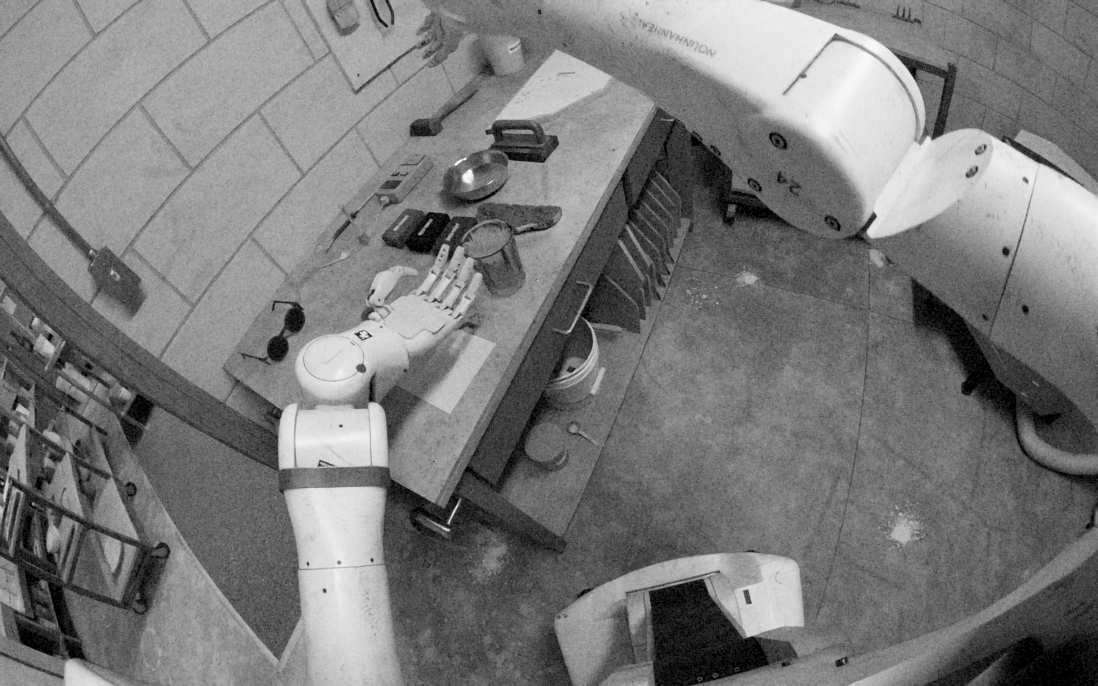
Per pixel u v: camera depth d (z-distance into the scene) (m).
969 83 0.966
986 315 0.122
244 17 0.618
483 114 1.092
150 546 1.549
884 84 0.140
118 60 0.421
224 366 0.843
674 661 0.362
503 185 0.869
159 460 2.059
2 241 0.318
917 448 1.074
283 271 0.938
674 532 1.209
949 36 0.869
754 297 1.543
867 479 1.093
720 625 0.479
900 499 1.022
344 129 0.958
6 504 0.755
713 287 1.618
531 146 0.872
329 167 0.960
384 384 0.451
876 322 1.334
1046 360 0.093
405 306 0.516
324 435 0.349
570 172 0.831
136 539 1.504
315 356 0.385
